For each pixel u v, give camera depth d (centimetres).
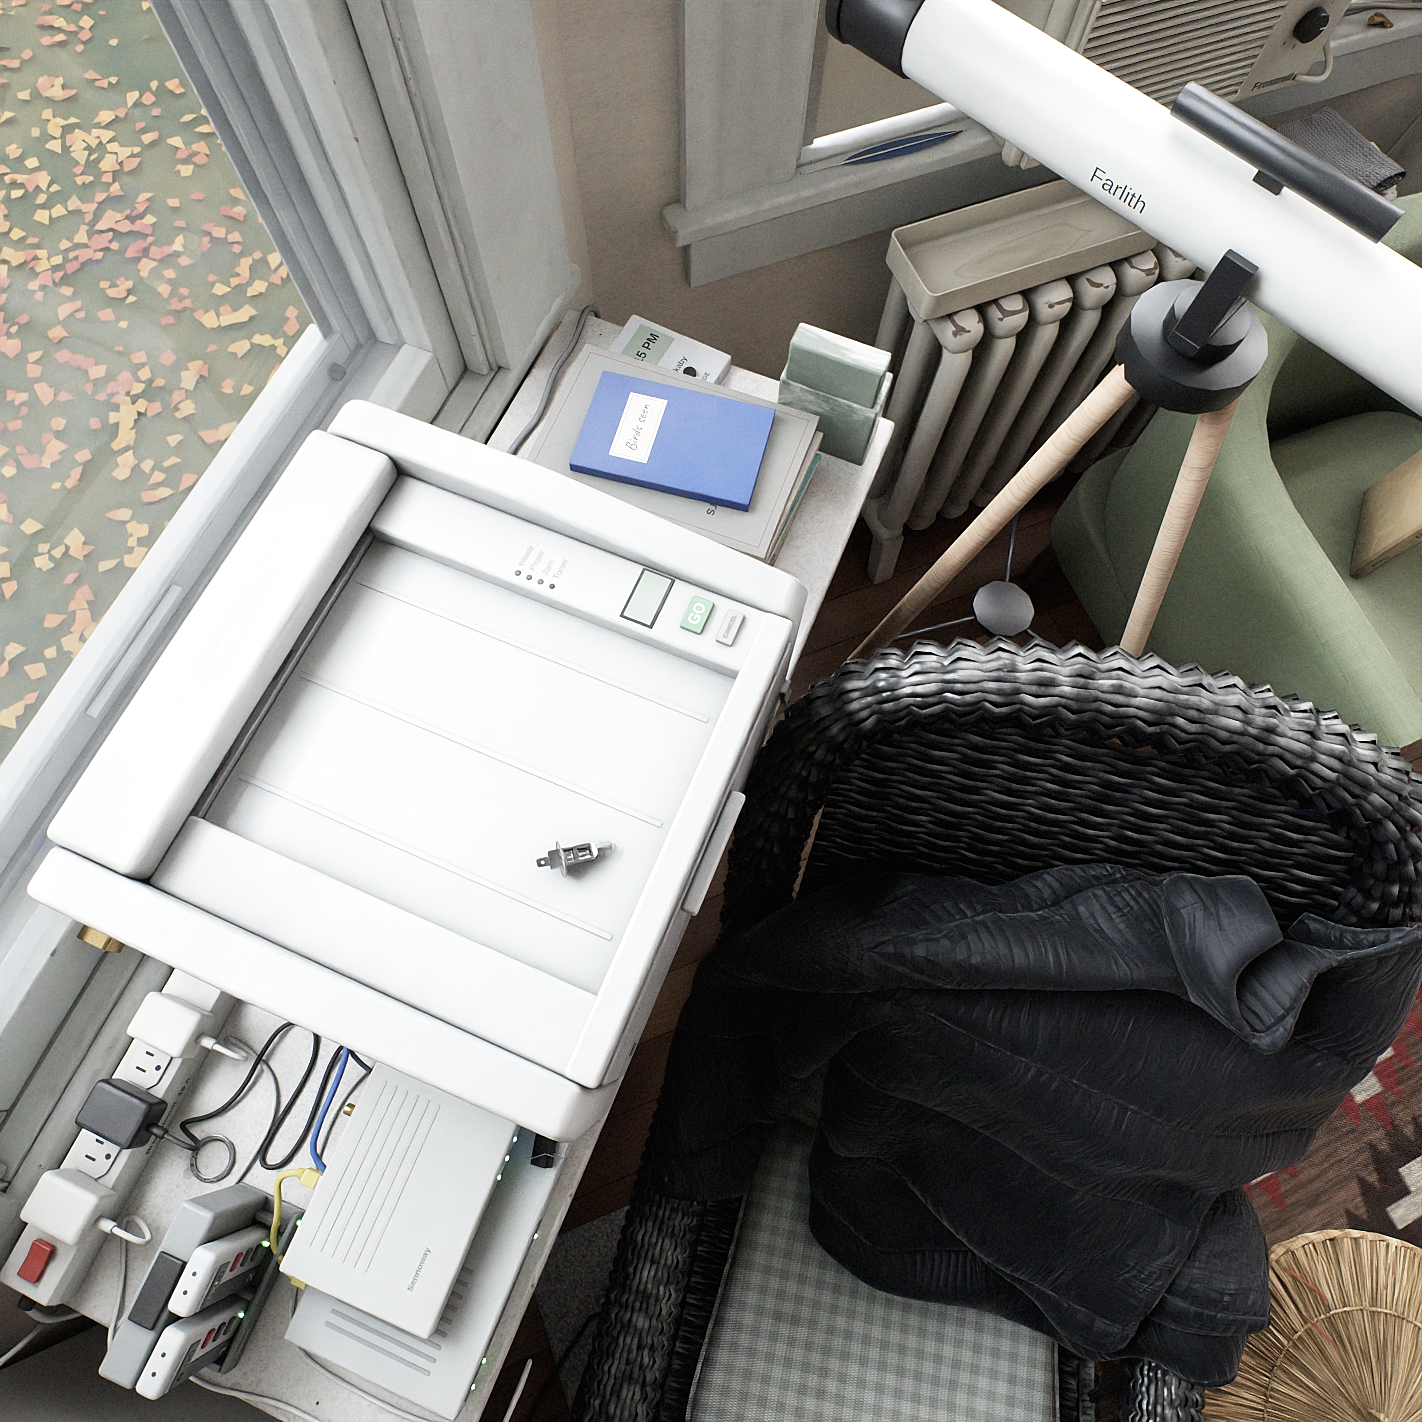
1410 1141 139.6
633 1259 96.3
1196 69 102.8
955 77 68.1
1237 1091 78.6
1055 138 65.9
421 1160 68.1
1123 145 63.6
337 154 70.1
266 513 64.9
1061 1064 78.3
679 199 106.3
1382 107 141.0
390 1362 66.2
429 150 73.3
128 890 55.9
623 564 66.6
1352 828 69.7
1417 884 70.7
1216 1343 89.0
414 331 89.1
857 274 129.7
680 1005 145.4
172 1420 78.7
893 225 121.2
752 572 66.0
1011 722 69.1
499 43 73.0
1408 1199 136.9
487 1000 56.5
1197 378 70.8
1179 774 70.3
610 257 110.0
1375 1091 142.0
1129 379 73.8
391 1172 67.8
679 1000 145.7
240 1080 75.5
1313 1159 138.5
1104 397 76.4
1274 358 107.9
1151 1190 86.8
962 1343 100.7
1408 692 100.6
